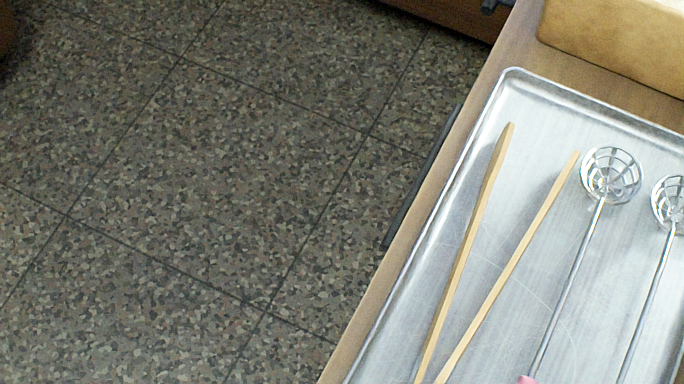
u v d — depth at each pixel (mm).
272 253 1712
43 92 1883
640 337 569
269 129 1852
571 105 659
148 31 1973
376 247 1725
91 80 1902
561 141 644
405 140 1848
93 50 1943
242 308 1654
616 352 564
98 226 1728
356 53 1957
